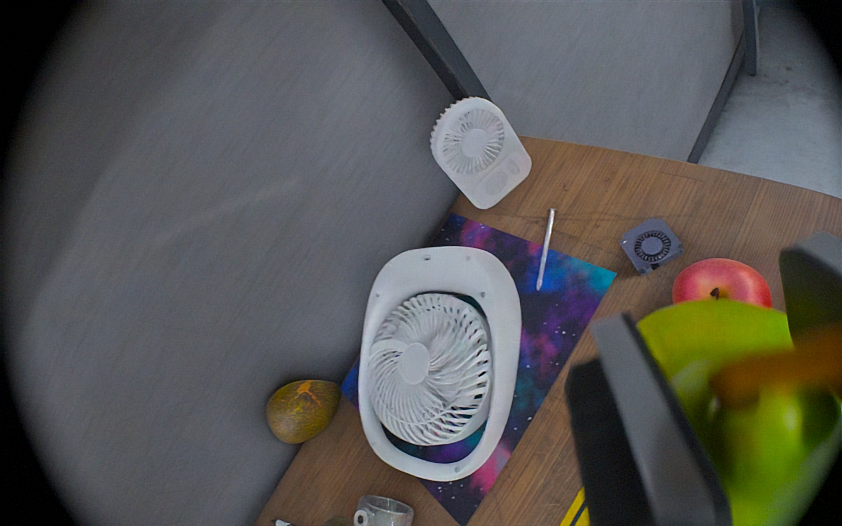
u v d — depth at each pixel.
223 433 0.451
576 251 0.410
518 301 0.395
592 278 0.386
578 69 0.673
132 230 0.325
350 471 0.449
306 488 0.475
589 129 0.760
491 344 0.380
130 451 0.379
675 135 1.084
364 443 0.456
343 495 0.440
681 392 0.064
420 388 0.384
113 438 0.363
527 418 0.362
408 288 0.446
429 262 0.418
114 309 0.333
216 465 0.458
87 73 0.263
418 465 0.379
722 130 1.286
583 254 0.404
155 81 0.299
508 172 0.474
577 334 0.370
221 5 0.311
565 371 0.363
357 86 0.422
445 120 0.401
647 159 0.407
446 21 0.466
